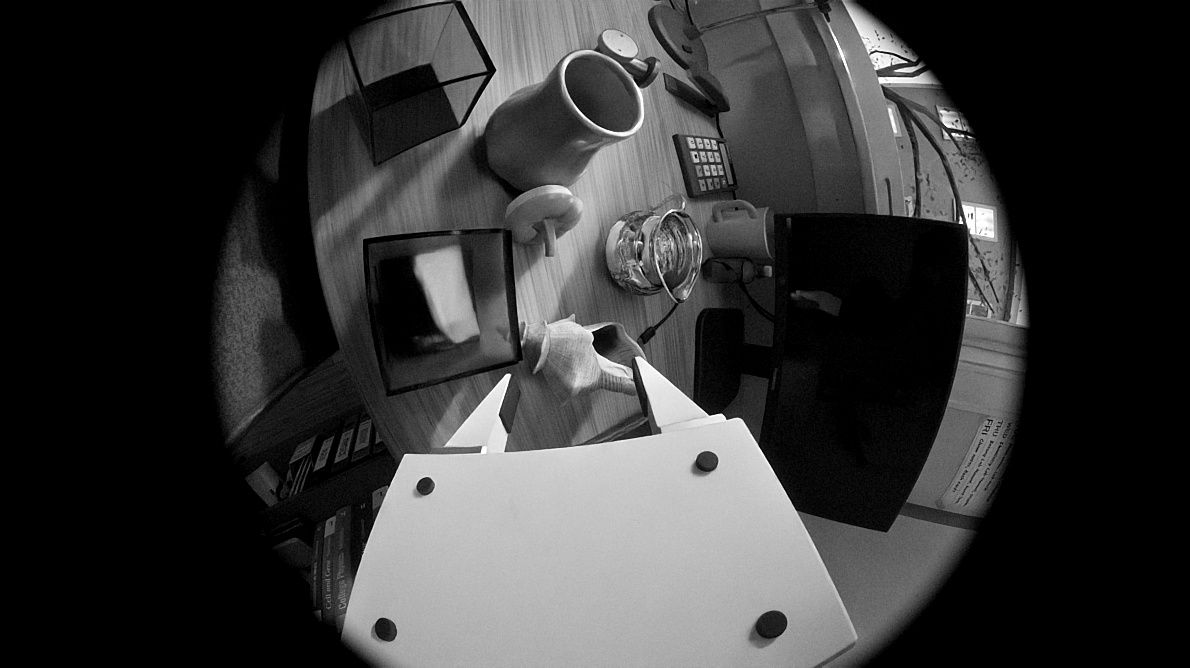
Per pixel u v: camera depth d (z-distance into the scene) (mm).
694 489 62
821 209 368
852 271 286
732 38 318
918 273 218
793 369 371
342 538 234
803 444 372
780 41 258
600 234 275
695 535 51
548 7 165
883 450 278
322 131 87
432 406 186
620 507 60
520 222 180
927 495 303
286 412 434
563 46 195
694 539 50
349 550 219
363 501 325
